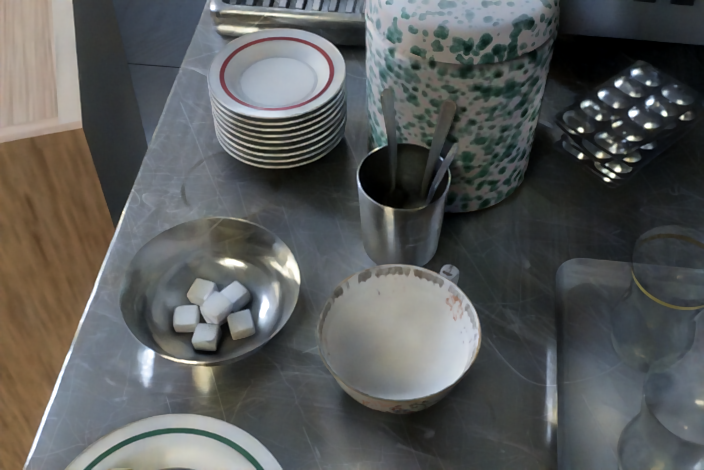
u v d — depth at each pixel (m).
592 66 0.779
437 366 0.568
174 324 0.590
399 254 0.617
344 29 0.780
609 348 0.591
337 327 0.566
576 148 0.695
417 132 0.614
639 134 0.664
